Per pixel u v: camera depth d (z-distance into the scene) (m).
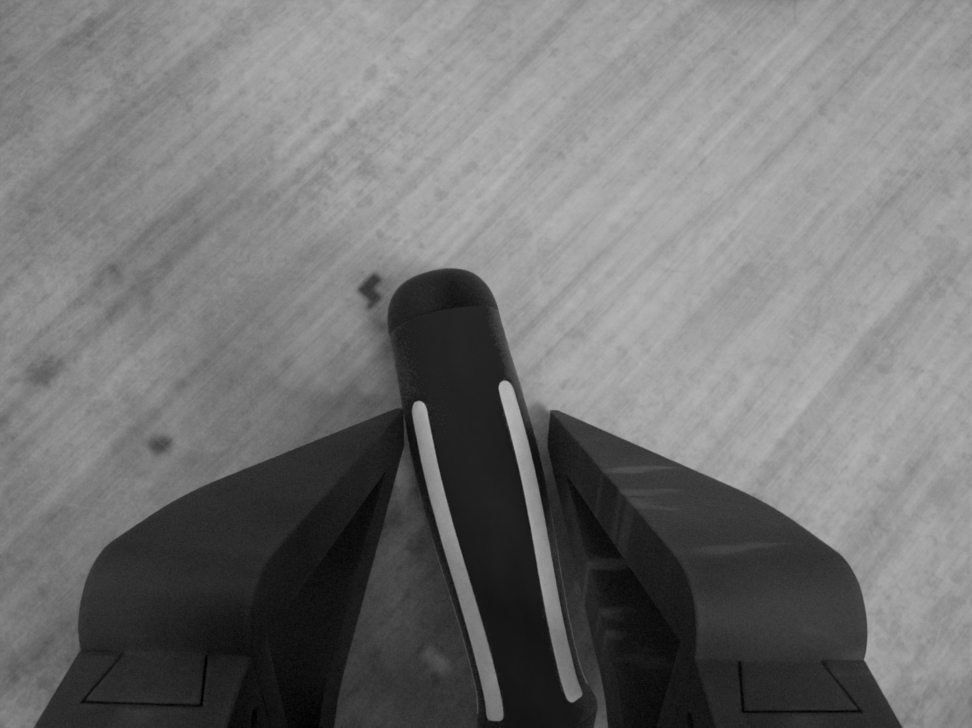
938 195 0.167
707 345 0.159
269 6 0.181
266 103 0.174
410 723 0.141
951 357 0.157
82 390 0.158
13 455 0.155
